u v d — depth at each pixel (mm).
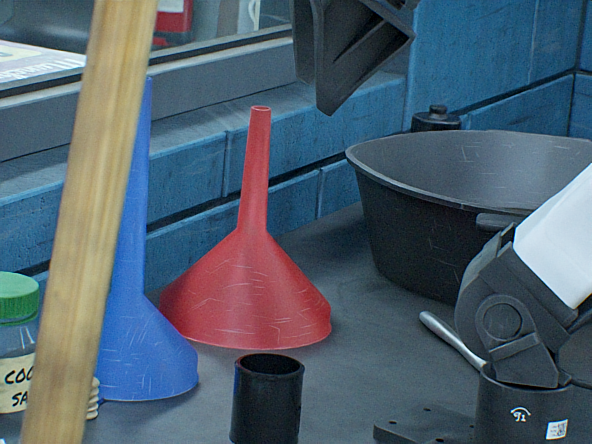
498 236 1160
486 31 2118
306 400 1270
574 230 1104
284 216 1708
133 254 1262
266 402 1158
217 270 1398
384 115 1885
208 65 1660
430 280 1529
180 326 1389
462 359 1388
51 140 1445
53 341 654
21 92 1430
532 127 2346
